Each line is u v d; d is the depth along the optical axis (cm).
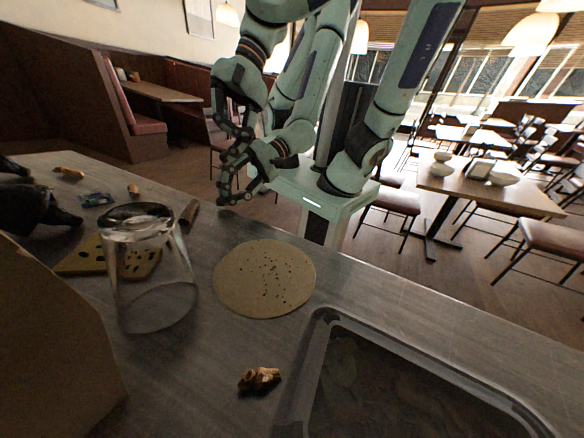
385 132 66.7
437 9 49.0
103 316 32.4
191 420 24.8
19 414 19.1
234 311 34.0
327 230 122.8
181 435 24.1
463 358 33.7
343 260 46.2
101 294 34.9
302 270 42.2
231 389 26.9
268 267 41.9
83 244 41.4
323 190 83.2
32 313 16.6
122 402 25.7
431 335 35.6
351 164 76.4
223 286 37.4
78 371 20.6
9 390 17.9
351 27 76.5
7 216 39.4
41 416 20.2
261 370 26.8
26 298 16.0
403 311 38.1
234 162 53.4
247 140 50.4
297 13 47.8
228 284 37.8
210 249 44.2
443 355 33.5
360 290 40.3
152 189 60.4
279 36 50.1
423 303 40.2
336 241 123.4
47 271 16.0
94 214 49.5
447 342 35.1
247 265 41.7
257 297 36.4
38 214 40.4
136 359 28.6
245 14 48.2
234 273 39.9
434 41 52.6
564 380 34.2
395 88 59.3
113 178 62.5
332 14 60.7
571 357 37.0
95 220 48.0
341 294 39.0
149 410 25.3
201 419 24.9
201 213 54.0
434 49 53.7
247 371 27.0
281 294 37.3
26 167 58.0
